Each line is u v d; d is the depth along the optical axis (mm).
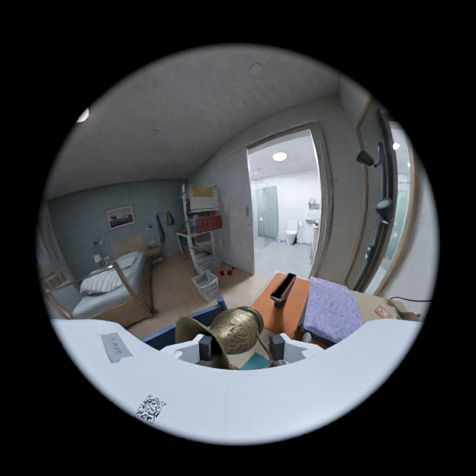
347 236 562
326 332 105
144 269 1286
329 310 155
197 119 527
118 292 473
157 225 2098
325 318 140
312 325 129
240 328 81
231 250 1810
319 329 118
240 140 962
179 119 446
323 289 233
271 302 274
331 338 90
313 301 201
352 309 121
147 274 1362
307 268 1516
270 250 2556
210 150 1290
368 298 126
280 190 2863
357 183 348
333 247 697
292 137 592
